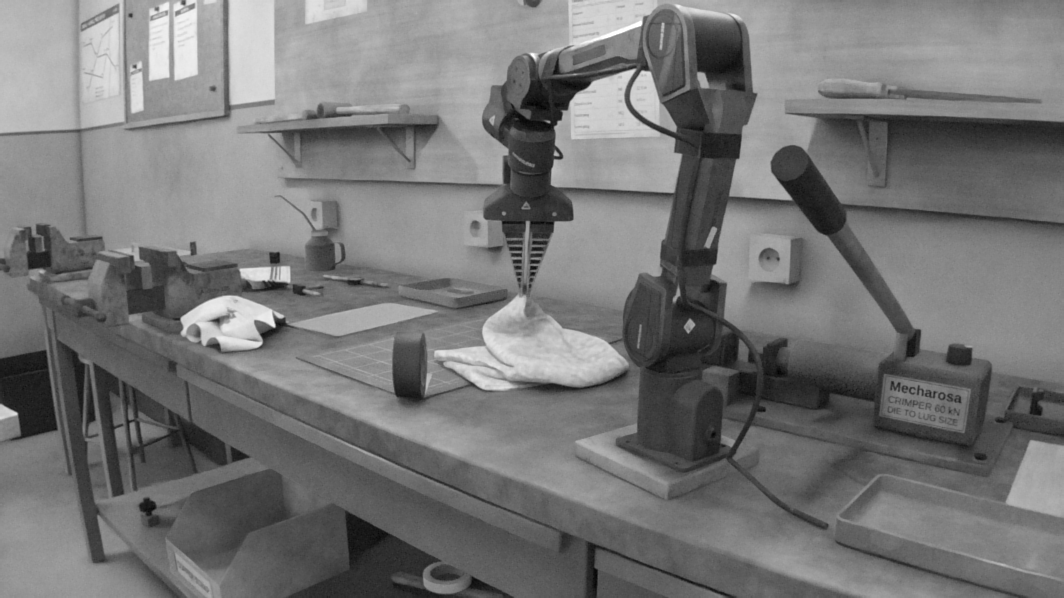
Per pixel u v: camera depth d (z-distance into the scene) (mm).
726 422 915
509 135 964
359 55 1981
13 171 3456
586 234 1598
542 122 976
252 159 2469
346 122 1808
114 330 1521
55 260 1937
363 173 2035
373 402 995
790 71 1230
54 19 3484
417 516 957
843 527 606
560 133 1576
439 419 934
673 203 722
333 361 1174
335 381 1084
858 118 1058
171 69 2800
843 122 1183
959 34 1034
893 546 576
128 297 1339
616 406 980
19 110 3432
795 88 1229
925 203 1114
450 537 919
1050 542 572
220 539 1941
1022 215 1014
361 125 1794
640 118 677
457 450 838
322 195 2218
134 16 3013
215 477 2433
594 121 1514
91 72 3476
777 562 592
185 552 1866
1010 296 1062
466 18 1706
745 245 1361
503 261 1768
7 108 3384
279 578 1746
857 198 1188
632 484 749
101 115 3433
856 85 1054
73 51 3591
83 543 2281
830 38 1174
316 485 1115
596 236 1582
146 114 3013
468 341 1298
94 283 1308
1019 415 844
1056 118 842
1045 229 1012
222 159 2613
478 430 898
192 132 2754
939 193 1096
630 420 928
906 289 1175
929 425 796
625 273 1546
